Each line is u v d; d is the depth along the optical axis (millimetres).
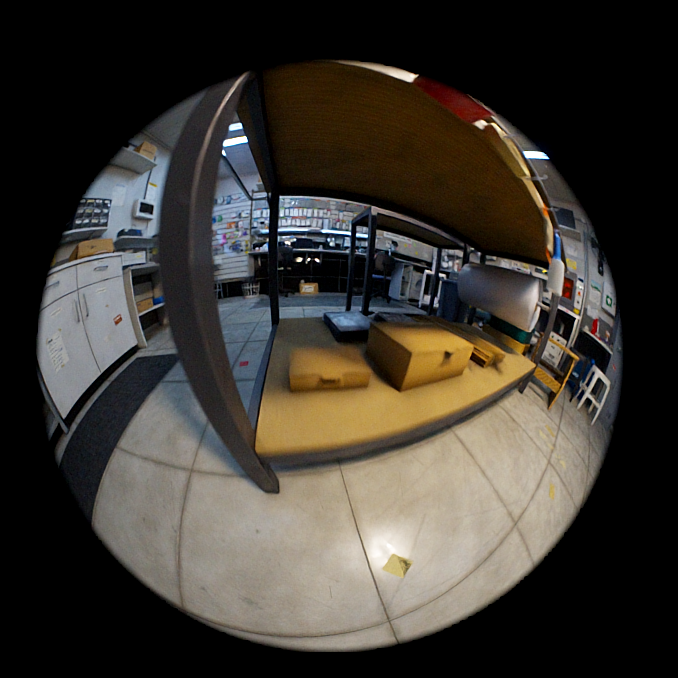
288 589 98
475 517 190
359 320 649
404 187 402
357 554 185
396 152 211
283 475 360
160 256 71
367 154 248
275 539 207
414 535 206
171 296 90
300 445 229
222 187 1745
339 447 246
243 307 2036
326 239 2790
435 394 338
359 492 328
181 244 74
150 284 1139
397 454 425
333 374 324
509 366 469
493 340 774
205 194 70
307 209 2422
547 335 405
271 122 105
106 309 421
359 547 200
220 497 265
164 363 743
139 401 442
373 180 401
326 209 2482
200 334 112
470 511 212
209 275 114
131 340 732
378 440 262
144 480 196
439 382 380
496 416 498
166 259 75
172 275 83
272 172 310
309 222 2556
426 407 303
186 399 540
